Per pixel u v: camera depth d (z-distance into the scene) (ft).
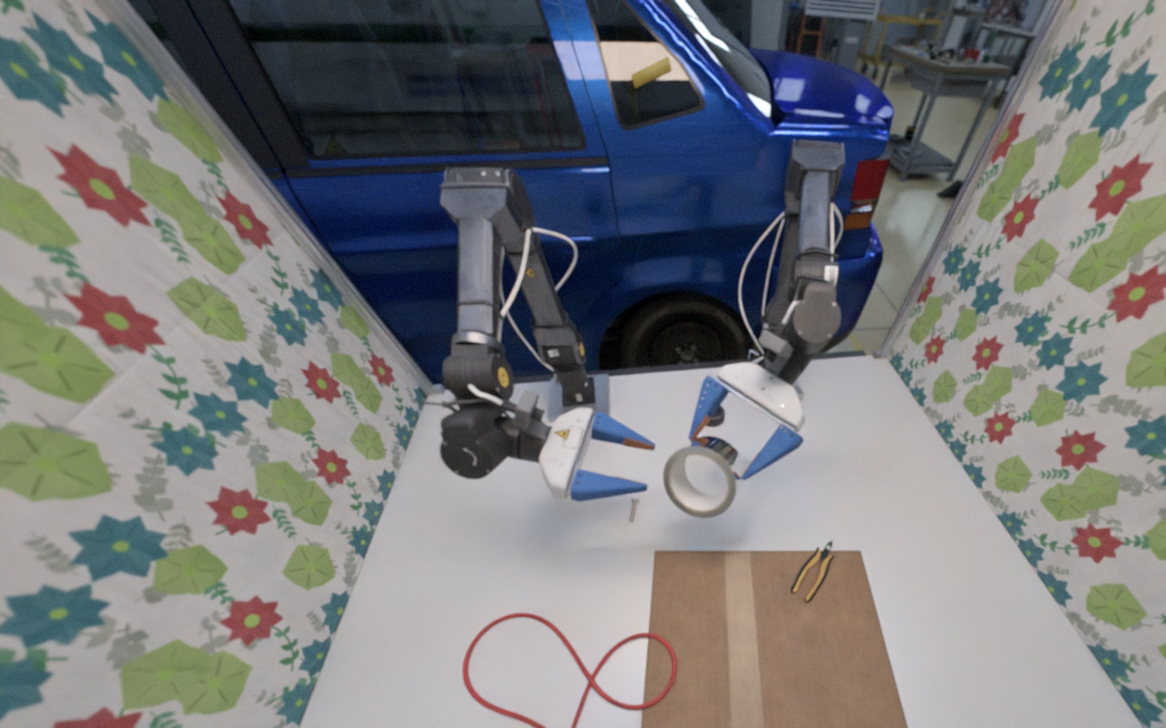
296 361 1.817
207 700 1.327
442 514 2.242
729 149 3.328
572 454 1.544
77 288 1.144
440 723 1.645
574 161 3.188
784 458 2.584
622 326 4.717
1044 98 1.809
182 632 1.283
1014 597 2.066
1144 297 1.538
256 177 1.681
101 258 1.203
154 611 1.222
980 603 2.040
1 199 1.026
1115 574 1.763
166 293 1.355
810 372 3.132
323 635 1.780
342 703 1.675
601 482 1.537
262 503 1.586
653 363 5.234
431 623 1.883
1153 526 1.601
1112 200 1.601
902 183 13.114
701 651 1.840
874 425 2.798
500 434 1.435
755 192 3.536
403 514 2.233
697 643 1.861
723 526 2.260
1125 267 1.586
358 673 1.745
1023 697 1.782
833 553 2.169
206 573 1.369
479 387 1.377
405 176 3.109
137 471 1.224
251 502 1.545
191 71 2.643
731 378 1.682
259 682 1.493
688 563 2.103
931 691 1.784
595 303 4.114
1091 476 1.811
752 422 2.773
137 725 1.154
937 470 2.569
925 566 2.155
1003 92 20.116
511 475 2.423
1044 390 1.980
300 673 1.653
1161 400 1.525
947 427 2.683
